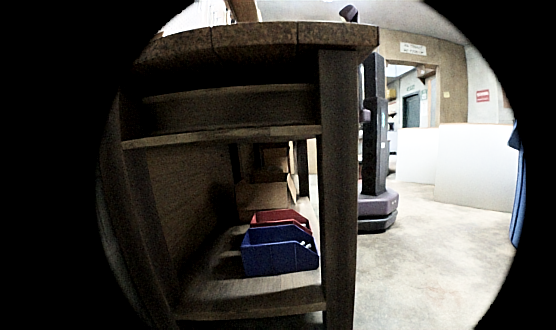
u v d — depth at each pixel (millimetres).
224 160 1330
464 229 1247
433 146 2411
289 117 503
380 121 1222
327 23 354
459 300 675
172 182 687
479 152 1507
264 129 410
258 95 480
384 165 1343
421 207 1727
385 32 3281
